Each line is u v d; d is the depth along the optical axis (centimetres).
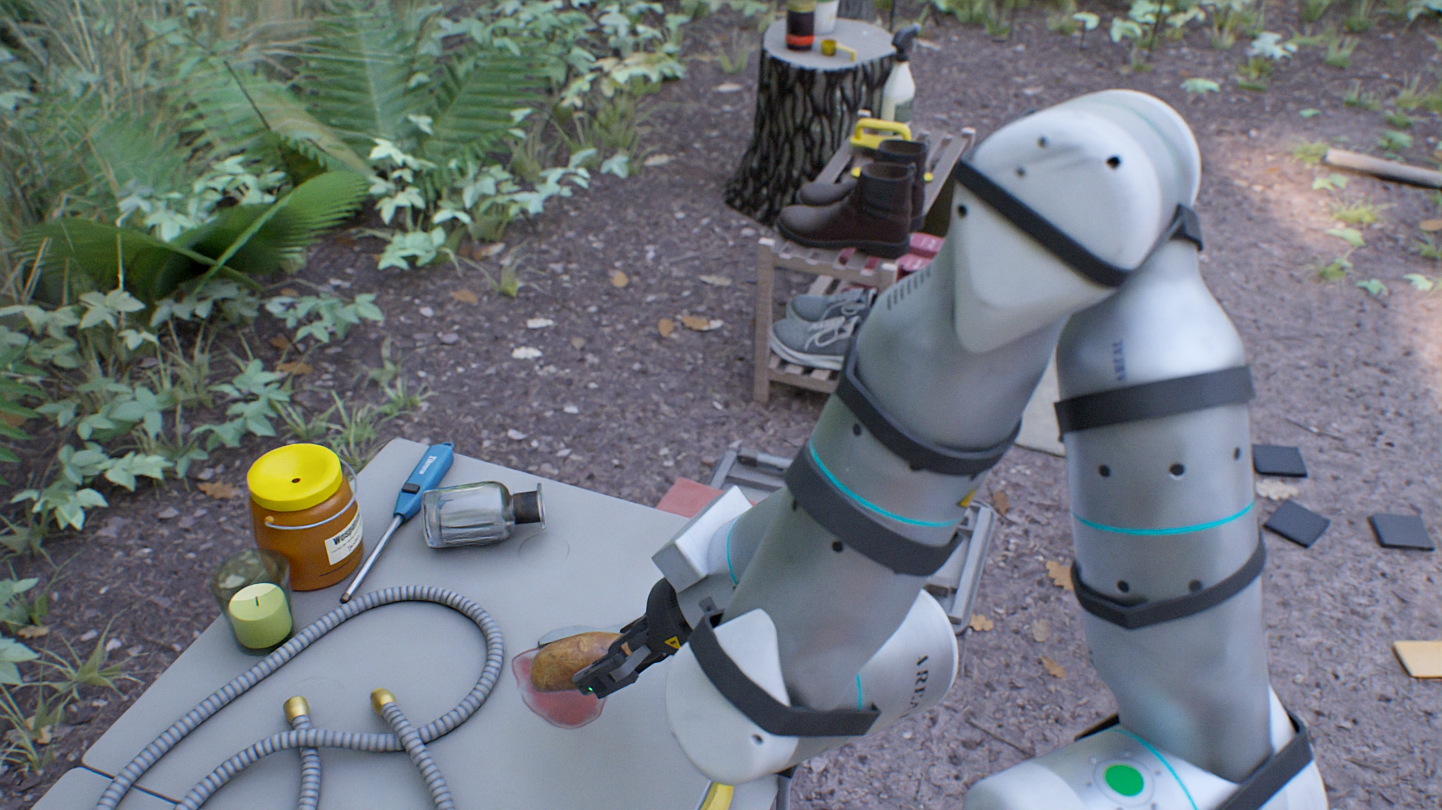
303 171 358.5
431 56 428.5
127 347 288.3
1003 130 64.2
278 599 128.2
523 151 383.0
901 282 73.1
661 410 297.1
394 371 306.8
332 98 374.2
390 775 117.2
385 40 379.6
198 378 304.1
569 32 408.1
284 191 354.8
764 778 163.2
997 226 65.0
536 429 290.6
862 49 350.2
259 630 126.5
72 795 115.1
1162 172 65.5
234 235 301.1
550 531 143.2
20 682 218.7
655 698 124.6
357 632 131.0
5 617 236.5
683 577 100.1
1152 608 73.4
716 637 82.6
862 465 73.8
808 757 85.7
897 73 308.6
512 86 376.0
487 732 121.1
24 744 216.8
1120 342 71.5
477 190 347.2
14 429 233.6
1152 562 73.3
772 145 358.5
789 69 342.7
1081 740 81.5
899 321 71.0
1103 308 72.6
